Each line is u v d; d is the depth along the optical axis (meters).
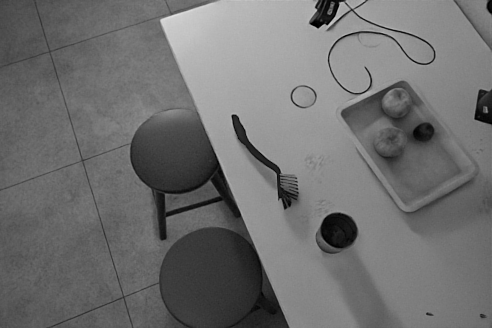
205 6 1.194
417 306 0.902
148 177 1.316
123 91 1.944
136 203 1.751
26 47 2.033
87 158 1.824
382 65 1.122
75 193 1.767
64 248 1.684
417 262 0.935
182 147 1.356
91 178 1.790
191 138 1.367
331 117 1.066
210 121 1.062
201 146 1.356
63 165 1.812
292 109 1.074
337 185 1.001
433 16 1.180
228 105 1.079
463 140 1.043
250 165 1.019
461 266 0.932
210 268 1.218
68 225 1.717
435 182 1.002
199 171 1.324
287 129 1.054
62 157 1.825
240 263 1.222
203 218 1.727
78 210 1.740
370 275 0.925
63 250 1.681
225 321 1.164
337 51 1.138
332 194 0.993
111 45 2.036
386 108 1.033
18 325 1.580
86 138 1.858
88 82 1.961
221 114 1.069
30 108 1.912
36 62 2.002
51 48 2.030
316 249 0.946
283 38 1.154
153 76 1.973
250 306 1.178
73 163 1.815
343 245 0.945
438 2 1.198
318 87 1.098
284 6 1.193
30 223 1.720
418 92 1.058
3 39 2.050
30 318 1.589
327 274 0.926
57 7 2.120
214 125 1.058
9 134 1.865
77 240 1.695
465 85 1.099
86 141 1.853
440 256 0.940
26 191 1.770
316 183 1.002
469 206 0.982
